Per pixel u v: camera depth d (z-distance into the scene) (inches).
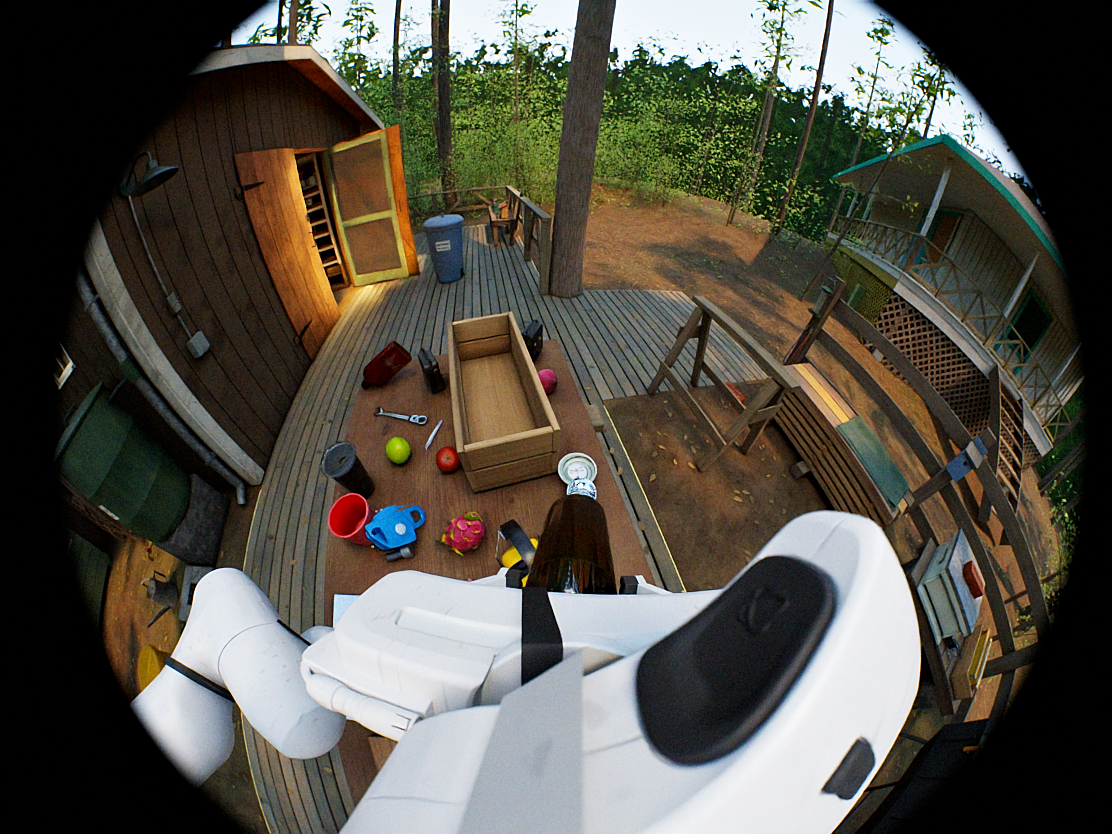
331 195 83.49
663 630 3.87
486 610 4.26
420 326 98.34
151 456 19.71
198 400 31.00
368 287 124.61
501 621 3.99
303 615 35.64
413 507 23.40
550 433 22.94
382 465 27.13
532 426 30.45
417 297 114.80
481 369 35.75
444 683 2.50
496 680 2.81
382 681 2.47
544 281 113.11
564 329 100.56
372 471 26.52
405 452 26.55
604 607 4.69
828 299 65.34
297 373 73.63
